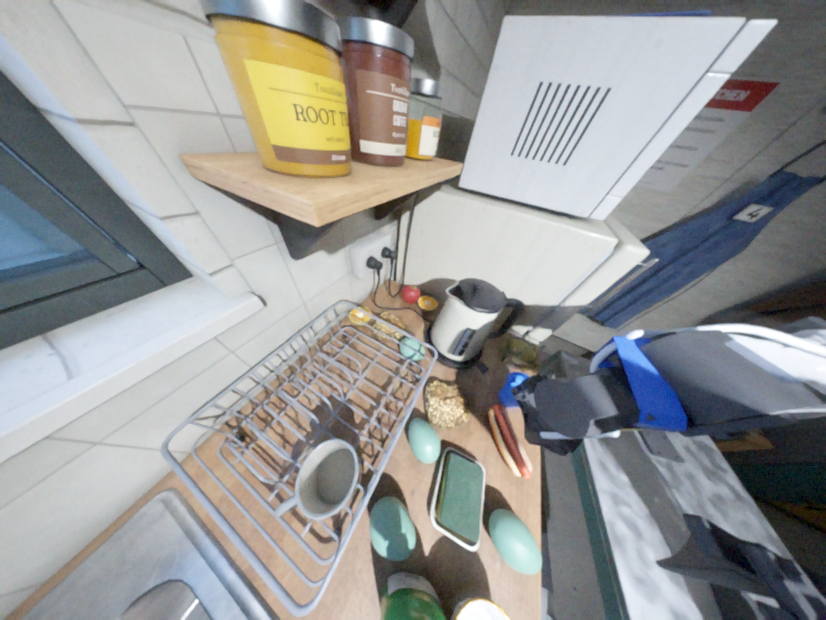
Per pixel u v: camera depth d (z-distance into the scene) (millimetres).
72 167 191
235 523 281
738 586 144
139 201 192
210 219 223
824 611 98
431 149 342
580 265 433
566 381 194
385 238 535
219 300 281
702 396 147
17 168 172
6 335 197
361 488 306
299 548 272
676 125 303
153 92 159
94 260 228
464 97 686
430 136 326
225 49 124
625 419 174
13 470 177
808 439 873
